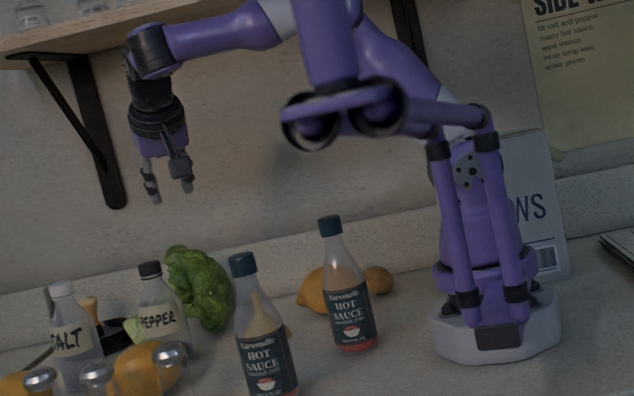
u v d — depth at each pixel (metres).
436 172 0.665
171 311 1.013
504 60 1.216
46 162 1.320
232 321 1.195
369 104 0.437
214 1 1.012
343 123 0.481
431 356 0.863
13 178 1.331
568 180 1.195
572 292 0.965
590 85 1.207
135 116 0.886
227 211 1.304
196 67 1.266
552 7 1.192
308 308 1.169
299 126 0.455
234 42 0.792
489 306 0.719
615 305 0.887
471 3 1.205
